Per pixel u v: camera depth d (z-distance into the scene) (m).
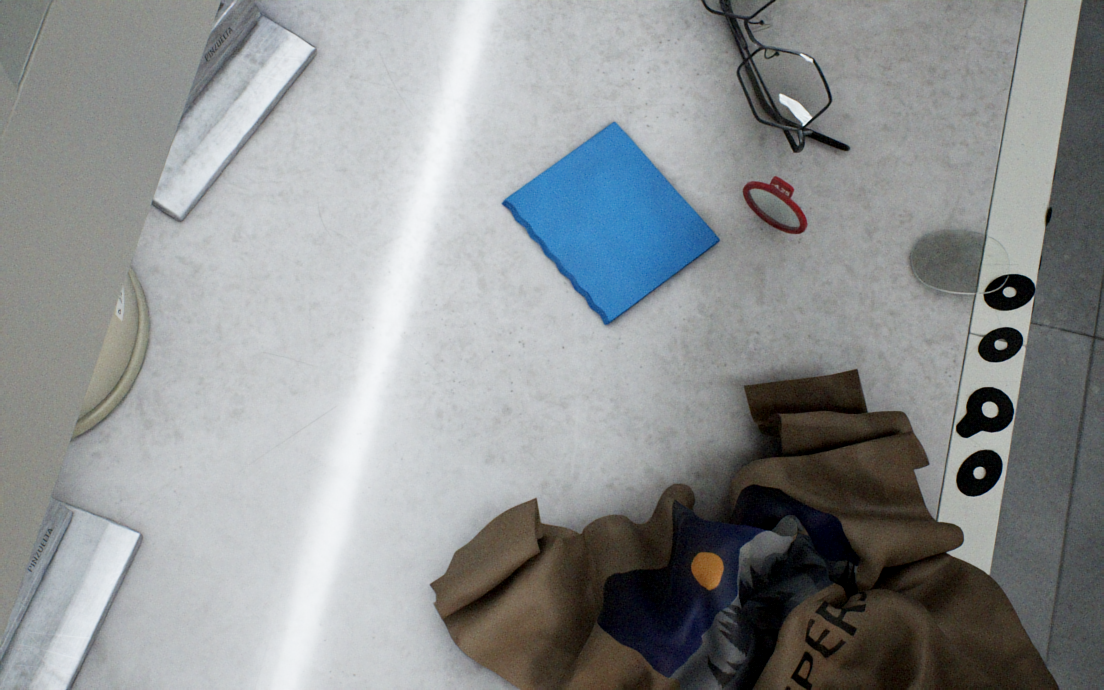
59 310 0.454
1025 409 1.872
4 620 0.468
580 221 0.924
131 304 0.880
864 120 0.953
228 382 0.896
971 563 0.876
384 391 0.896
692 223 0.926
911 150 0.948
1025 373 1.885
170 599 0.859
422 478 0.882
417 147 0.941
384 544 0.871
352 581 0.864
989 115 0.957
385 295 0.913
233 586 0.862
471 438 0.890
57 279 0.447
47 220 0.431
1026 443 1.859
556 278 0.919
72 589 0.852
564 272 0.917
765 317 0.915
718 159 0.944
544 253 0.922
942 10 0.977
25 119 0.392
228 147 0.931
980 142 0.951
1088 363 1.891
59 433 0.477
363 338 0.905
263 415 0.890
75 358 0.476
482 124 0.946
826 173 0.943
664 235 0.923
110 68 0.450
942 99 0.959
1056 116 0.957
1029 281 0.924
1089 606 1.806
